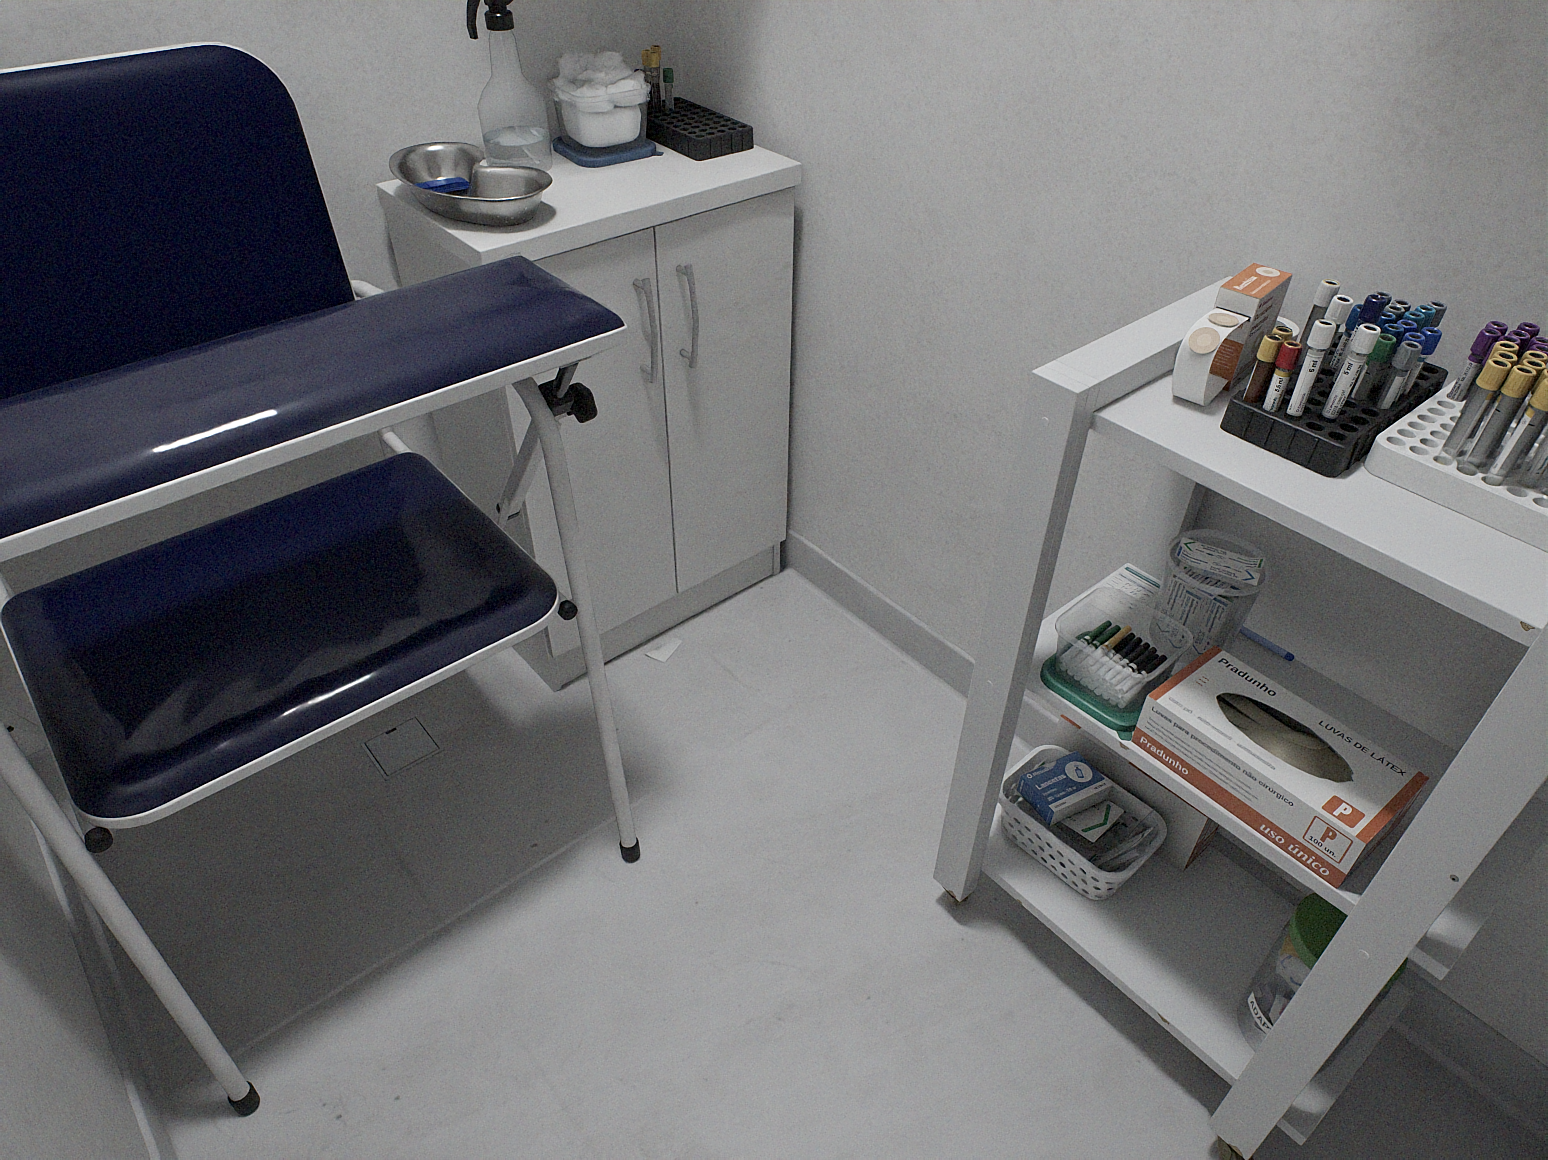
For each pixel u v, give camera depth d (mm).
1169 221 1096
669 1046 1267
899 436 1580
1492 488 768
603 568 1626
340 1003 1305
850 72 1353
